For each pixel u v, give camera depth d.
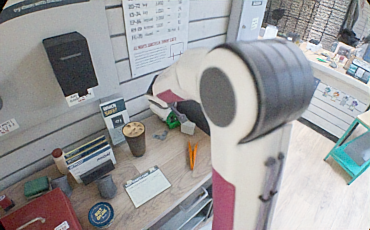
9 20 0.395
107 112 0.737
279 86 0.145
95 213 0.566
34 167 0.687
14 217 0.466
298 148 2.029
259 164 0.185
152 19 0.714
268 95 0.141
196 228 1.362
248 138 0.168
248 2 0.941
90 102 0.707
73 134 0.746
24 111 0.548
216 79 0.164
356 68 1.695
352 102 1.758
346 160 1.723
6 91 0.480
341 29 3.486
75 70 0.519
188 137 0.892
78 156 0.635
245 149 0.182
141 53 0.764
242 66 0.143
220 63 0.160
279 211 1.478
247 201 0.212
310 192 1.613
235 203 0.219
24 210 0.491
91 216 0.557
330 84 1.904
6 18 0.385
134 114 0.941
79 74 0.533
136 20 0.672
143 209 0.622
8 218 0.457
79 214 0.588
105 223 0.544
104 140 0.719
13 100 0.507
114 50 0.684
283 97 0.149
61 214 0.502
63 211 0.509
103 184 0.611
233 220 0.234
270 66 0.145
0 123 0.505
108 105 0.727
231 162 0.195
